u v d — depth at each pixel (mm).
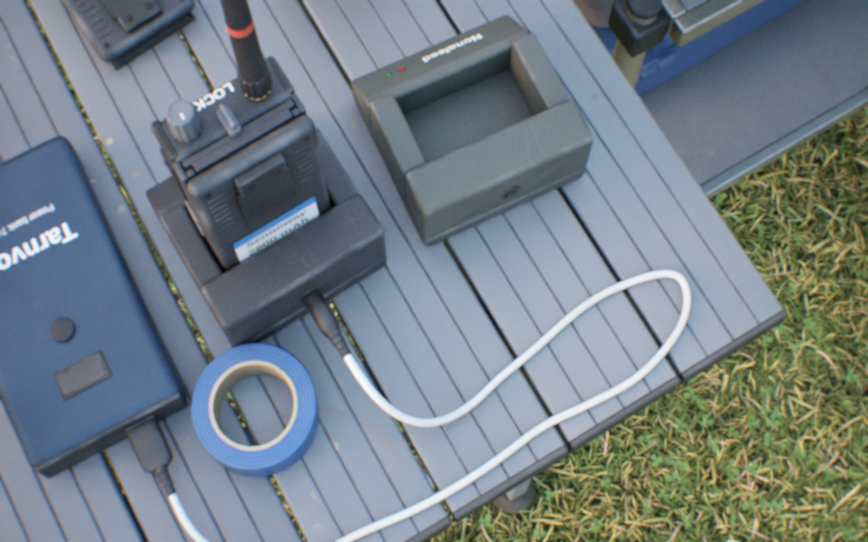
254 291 548
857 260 1370
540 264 601
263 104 491
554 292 597
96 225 582
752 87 1217
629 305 595
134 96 631
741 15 1161
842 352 1335
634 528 1270
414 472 568
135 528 559
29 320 566
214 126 487
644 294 596
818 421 1310
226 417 576
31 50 640
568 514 1272
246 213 508
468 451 571
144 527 559
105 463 570
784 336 1321
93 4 631
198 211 497
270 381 582
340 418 576
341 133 624
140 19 623
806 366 1330
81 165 600
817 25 1241
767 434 1270
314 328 590
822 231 1382
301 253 554
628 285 595
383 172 617
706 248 604
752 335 590
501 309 594
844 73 1223
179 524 560
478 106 615
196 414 557
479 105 615
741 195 1386
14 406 553
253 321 555
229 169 482
